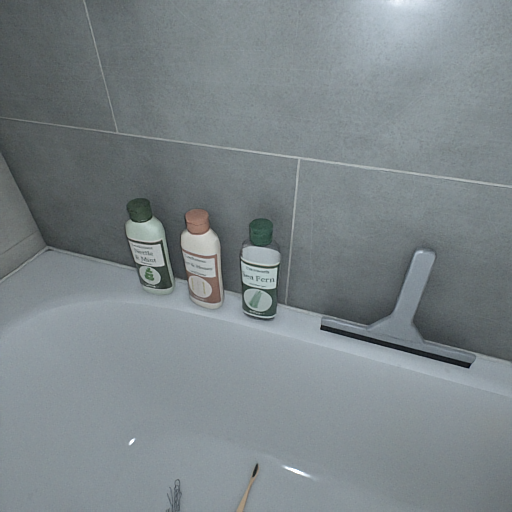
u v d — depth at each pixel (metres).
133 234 0.581
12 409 0.623
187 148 0.509
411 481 0.710
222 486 0.765
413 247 0.486
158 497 0.747
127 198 0.614
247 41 0.394
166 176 0.554
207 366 0.727
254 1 0.368
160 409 0.839
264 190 0.510
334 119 0.415
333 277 0.569
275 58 0.396
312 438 0.749
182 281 0.700
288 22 0.370
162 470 0.787
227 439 0.830
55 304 0.653
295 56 0.388
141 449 0.817
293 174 0.478
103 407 0.793
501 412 0.534
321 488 0.760
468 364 0.541
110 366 0.764
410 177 0.428
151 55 0.441
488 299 0.498
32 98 0.546
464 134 0.380
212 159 0.506
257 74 0.413
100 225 0.686
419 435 0.633
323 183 0.471
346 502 0.741
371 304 0.578
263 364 0.665
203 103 0.458
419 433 0.630
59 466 0.709
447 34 0.333
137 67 0.457
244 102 0.439
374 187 0.451
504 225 0.426
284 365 0.646
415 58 0.353
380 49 0.358
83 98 0.515
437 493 0.701
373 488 0.747
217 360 0.704
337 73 0.384
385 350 0.572
